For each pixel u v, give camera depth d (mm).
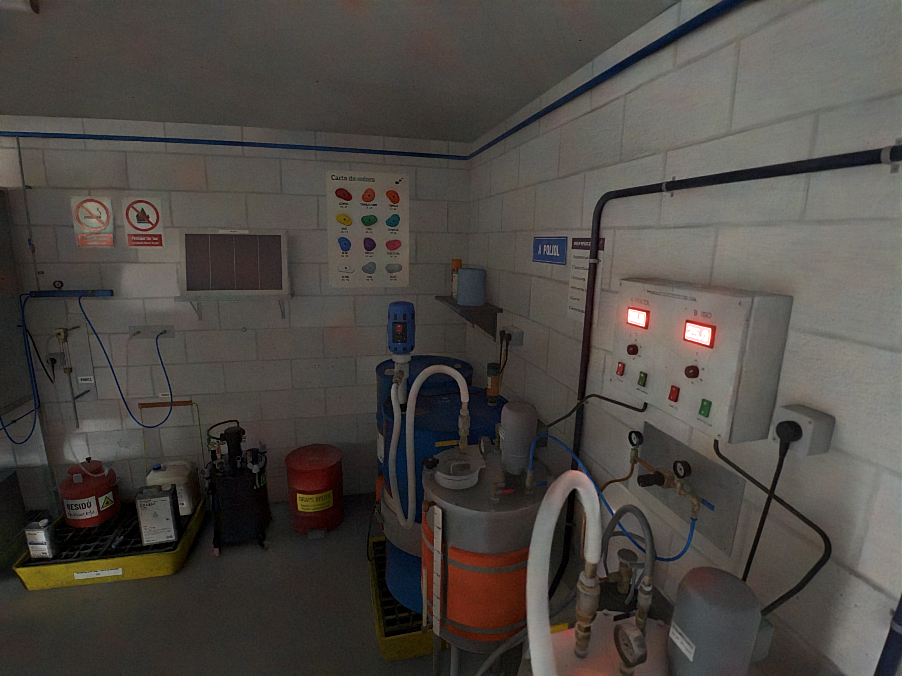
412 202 2732
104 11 1145
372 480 3056
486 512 1212
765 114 866
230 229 2462
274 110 2098
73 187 2263
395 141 2631
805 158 793
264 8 1148
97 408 2513
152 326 2497
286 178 2522
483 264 2614
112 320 2441
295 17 1198
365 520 2762
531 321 1995
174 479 2446
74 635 1852
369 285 2767
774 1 829
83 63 1497
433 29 1262
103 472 2442
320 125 2375
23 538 2269
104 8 1129
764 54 859
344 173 2592
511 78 1636
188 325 2550
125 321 2459
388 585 2019
